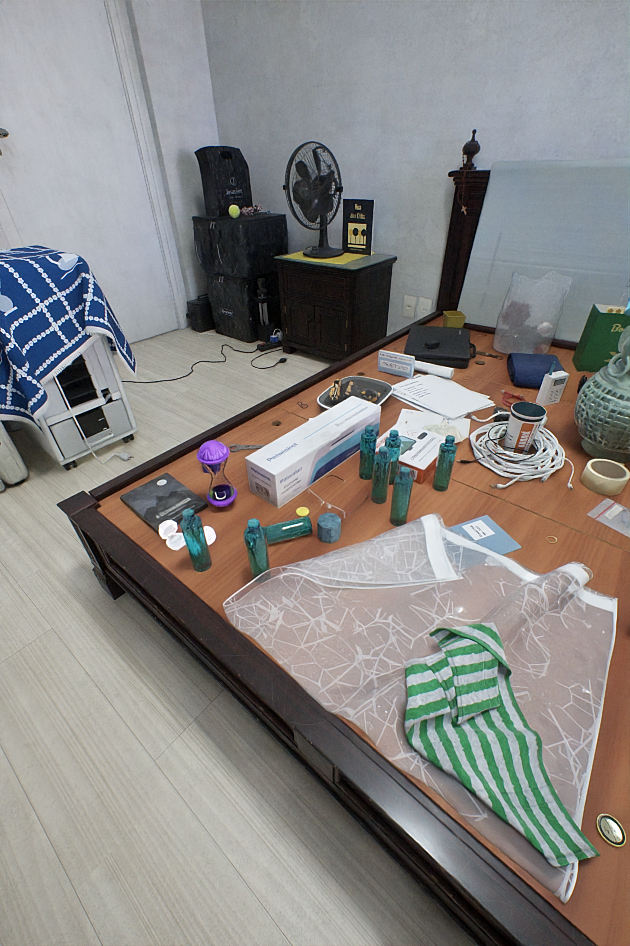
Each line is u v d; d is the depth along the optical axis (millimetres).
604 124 1587
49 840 783
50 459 1768
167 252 2792
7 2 1868
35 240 2240
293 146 2421
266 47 2256
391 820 533
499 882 488
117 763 876
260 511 1023
